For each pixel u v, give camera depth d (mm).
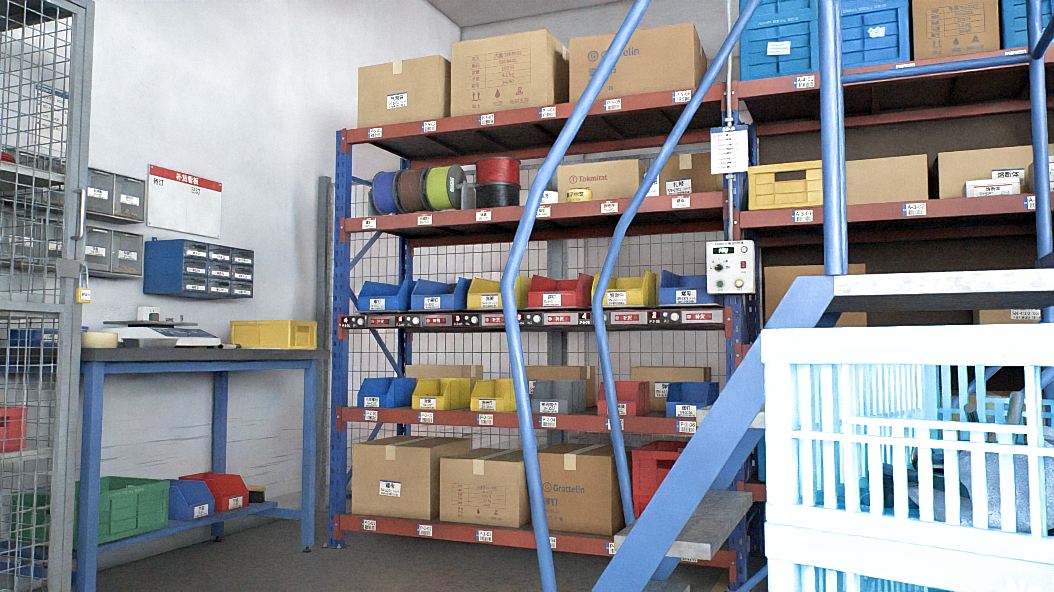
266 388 4071
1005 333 419
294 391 4270
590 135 3760
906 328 452
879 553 455
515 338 1374
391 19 5265
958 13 2795
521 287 3439
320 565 3246
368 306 3618
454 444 3685
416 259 5478
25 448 2366
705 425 1251
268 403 4082
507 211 3340
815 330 487
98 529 2731
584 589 2923
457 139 3835
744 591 1694
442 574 3118
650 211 3111
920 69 1632
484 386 3490
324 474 4379
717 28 5433
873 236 3322
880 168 3089
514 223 3770
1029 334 412
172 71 3566
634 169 3451
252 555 3404
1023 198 2639
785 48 2999
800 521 487
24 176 2342
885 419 459
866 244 3371
